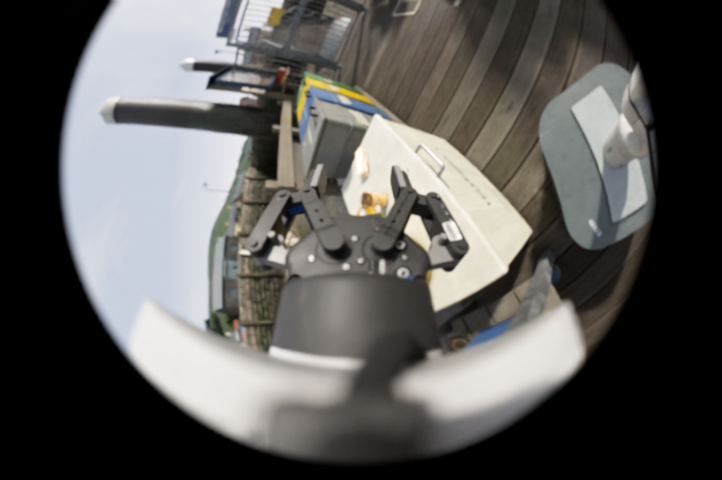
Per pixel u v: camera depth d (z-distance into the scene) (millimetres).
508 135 672
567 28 251
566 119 270
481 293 653
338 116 944
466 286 327
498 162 718
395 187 156
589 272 202
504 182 681
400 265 84
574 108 235
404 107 1395
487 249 307
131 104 965
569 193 261
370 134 803
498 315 377
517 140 629
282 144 1262
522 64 556
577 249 295
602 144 159
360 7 2261
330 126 865
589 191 200
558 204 425
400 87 1455
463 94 911
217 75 1749
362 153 803
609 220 122
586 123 204
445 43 1012
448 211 116
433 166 570
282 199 126
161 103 1279
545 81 462
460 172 650
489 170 761
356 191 865
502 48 640
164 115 1325
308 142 1050
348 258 89
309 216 106
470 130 873
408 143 657
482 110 802
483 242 320
